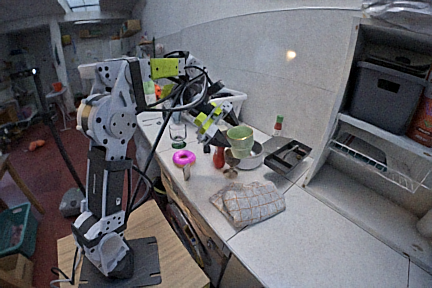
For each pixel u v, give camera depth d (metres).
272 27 0.727
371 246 0.323
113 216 0.230
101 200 0.221
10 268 0.548
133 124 0.254
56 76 4.032
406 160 0.390
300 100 0.738
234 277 0.407
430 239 0.260
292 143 0.742
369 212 0.419
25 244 0.689
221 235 0.406
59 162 1.842
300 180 0.614
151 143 0.816
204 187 0.571
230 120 0.485
